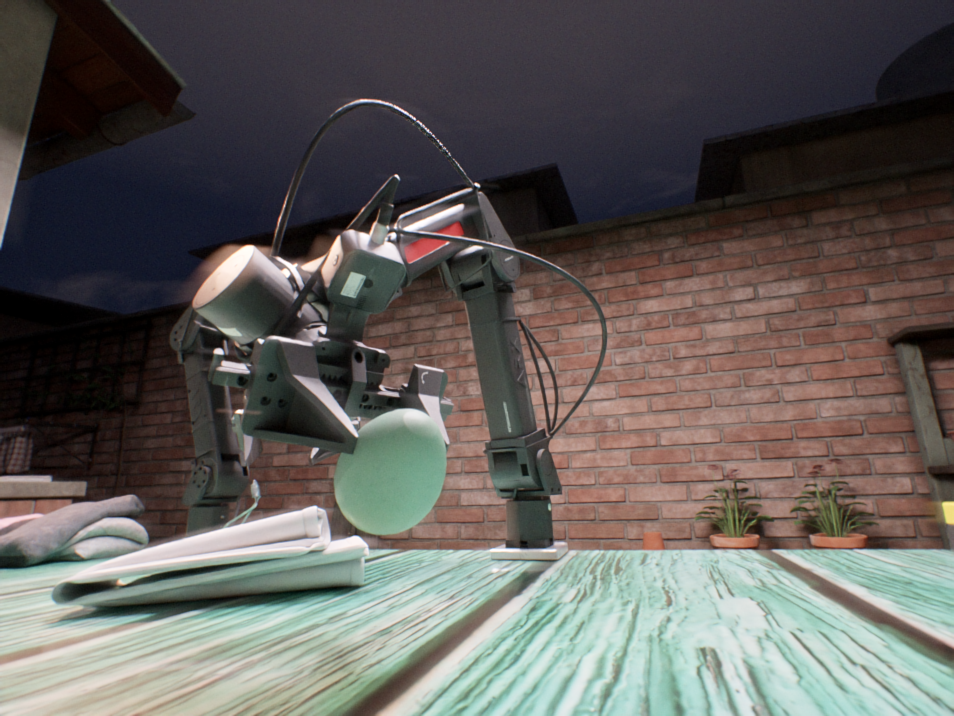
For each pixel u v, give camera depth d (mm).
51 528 696
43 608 410
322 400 272
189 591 420
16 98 1485
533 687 221
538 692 215
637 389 2149
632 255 2298
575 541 2099
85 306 6340
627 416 2145
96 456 3160
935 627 284
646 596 392
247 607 395
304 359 292
